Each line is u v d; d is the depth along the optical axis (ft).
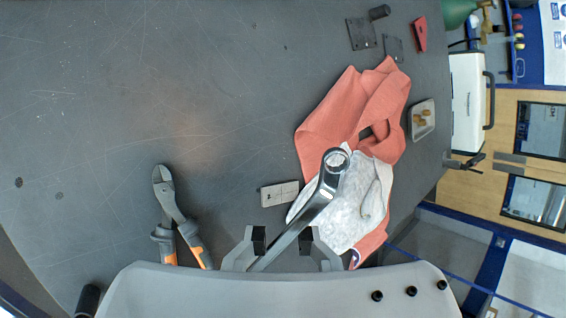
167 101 0.677
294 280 0.340
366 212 1.174
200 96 0.740
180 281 0.317
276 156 0.964
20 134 0.391
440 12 1.851
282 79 0.917
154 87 0.642
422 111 1.723
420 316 0.263
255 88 0.855
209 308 0.282
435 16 1.768
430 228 7.852
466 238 6.627
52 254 0.478
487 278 4.758
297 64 0.945
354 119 1.169
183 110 0.714
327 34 1.012
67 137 0.497
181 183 0.750
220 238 0.871
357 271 0.357
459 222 6.857
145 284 0.298
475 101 2.115
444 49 1.960
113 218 0.617
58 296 0.481
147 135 0.656
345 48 1.095
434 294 0.294
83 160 0.538
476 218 6.387
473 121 2.218
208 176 0.806
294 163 1.026
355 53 1.144
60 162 0.490
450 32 5.101
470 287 4.779
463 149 2.448
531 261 4.370
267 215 0.988
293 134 0.996
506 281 4.312
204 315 0.270
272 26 0.843
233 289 0.317
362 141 1.198
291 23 0.890
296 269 1.159
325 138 1.041
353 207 1.154
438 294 0.292
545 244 3.991
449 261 6.016
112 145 0.592
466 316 3.992
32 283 1.831
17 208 0.397
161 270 0.331
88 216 0.562
